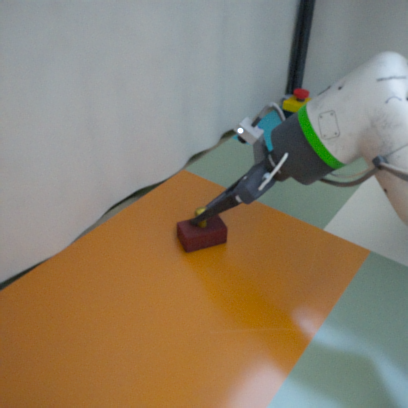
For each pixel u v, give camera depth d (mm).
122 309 670
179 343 623
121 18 710
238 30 996
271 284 716
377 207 886
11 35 556
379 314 670
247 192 637
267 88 1226
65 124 689
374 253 778
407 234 821
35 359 599
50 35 610
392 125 521
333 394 565
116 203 979
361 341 630
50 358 601
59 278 719
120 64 748
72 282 713
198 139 1030
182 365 595
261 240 801
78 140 724
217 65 958
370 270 744
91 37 679
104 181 828
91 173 781
